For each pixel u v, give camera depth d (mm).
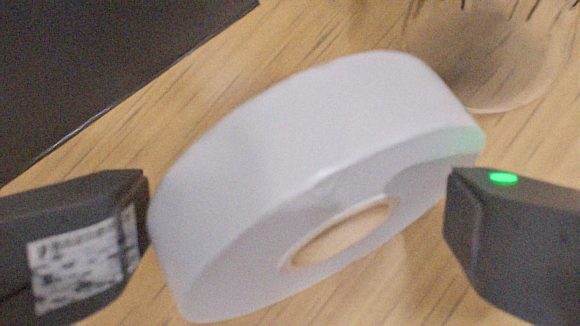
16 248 73
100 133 172
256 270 95
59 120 165
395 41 168
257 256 87
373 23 172
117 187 88
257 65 173
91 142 171
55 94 159
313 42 173
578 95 150
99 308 85
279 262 98
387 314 134
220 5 173
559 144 145
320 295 138
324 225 91
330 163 72
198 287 85
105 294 86
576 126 146
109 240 85
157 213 87
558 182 140
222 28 180
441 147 89
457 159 102
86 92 165
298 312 137
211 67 176
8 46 141
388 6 174
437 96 85
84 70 159
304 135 74
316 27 175
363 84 79
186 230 80
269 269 99
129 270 91
